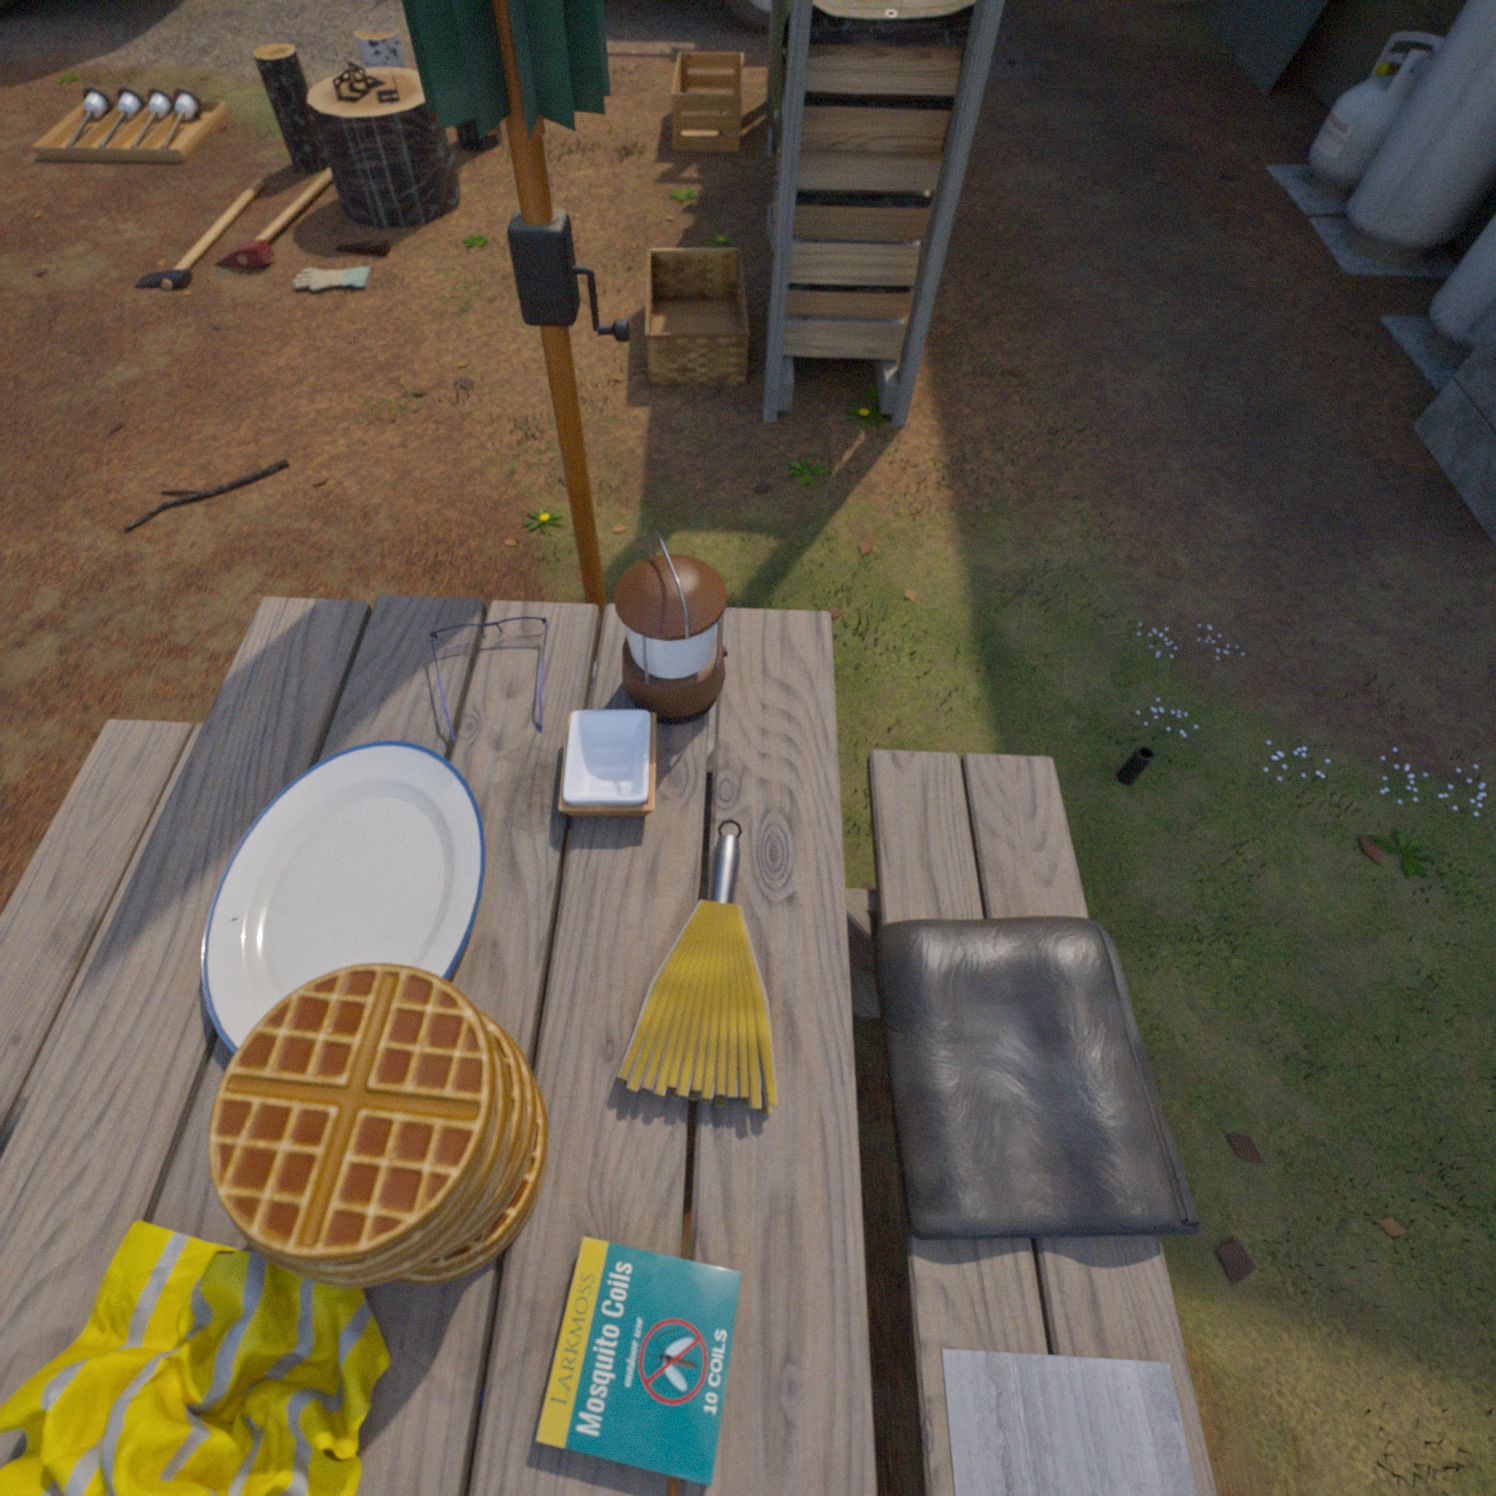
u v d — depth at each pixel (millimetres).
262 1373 613
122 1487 514
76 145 3446
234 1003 757
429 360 2646
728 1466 594
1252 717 1857
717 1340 610
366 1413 572
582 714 902
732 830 877
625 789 877
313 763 941
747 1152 706
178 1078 742
